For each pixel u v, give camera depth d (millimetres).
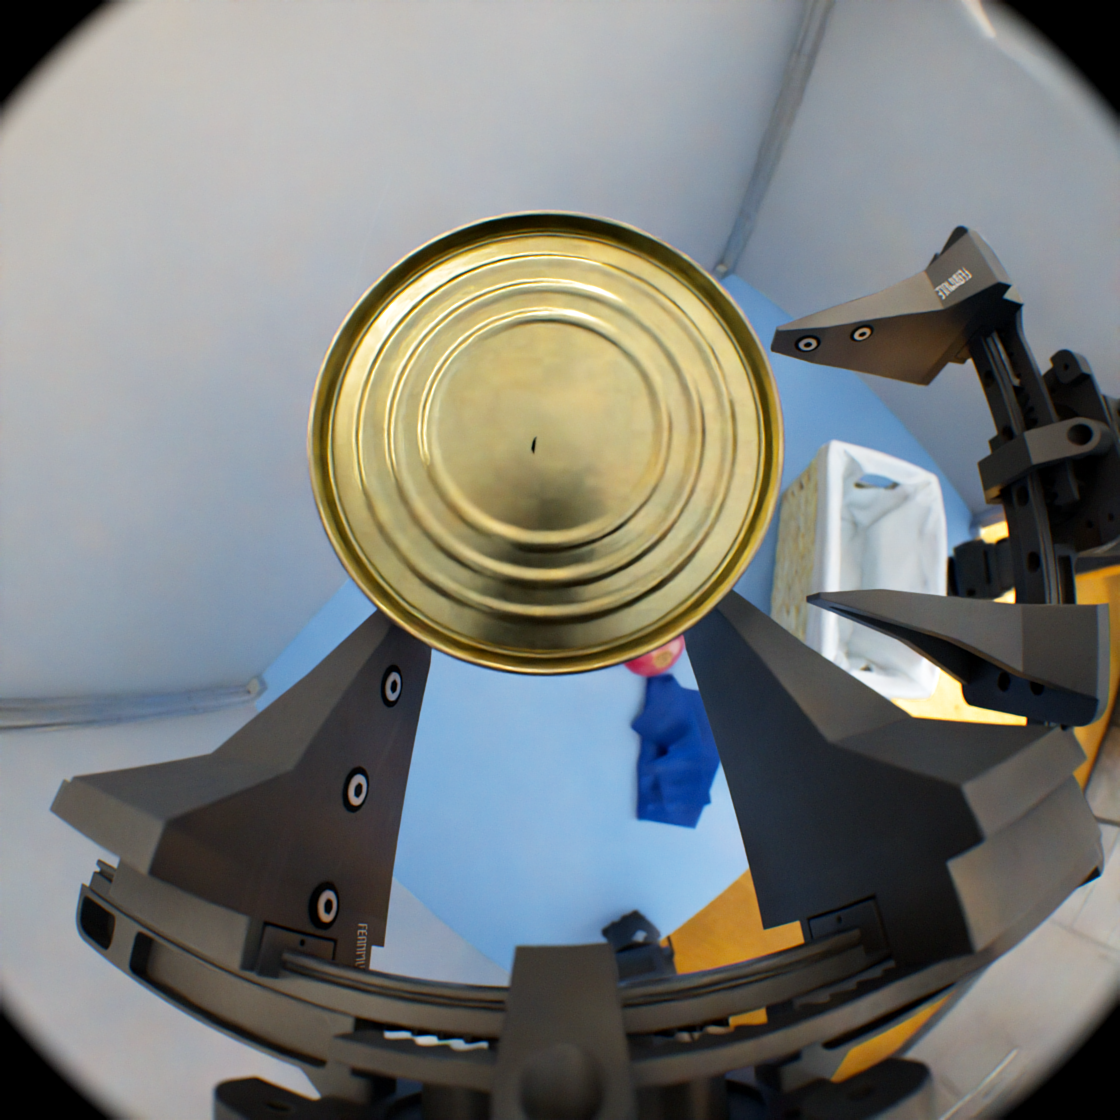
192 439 185
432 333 59
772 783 58
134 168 58
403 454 61
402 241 198
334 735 55
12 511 94
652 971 268
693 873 396
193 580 258
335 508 62
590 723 436
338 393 61
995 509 411
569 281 59
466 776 428
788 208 380
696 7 114
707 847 402
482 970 350
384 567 63
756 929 975
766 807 59
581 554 63
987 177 148
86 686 197
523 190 221
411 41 87
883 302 83
